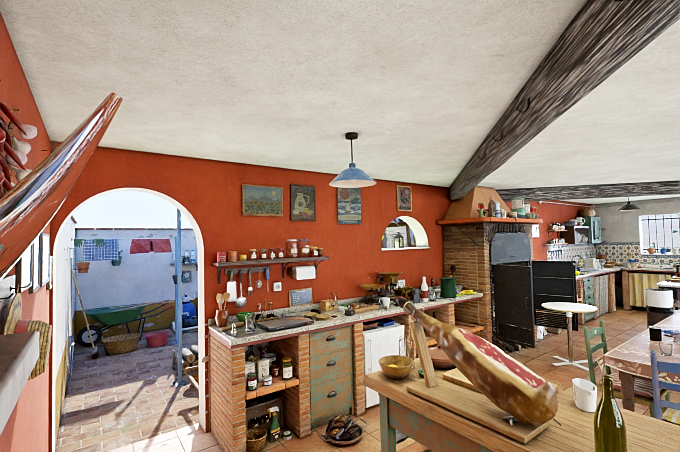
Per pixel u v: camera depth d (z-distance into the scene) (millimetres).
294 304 3521
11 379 217
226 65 1484
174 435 2959
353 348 3253
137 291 6512
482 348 1414
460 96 1865
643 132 2603
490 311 4463
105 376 4351
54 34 1241
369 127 2338
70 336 3649
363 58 1454
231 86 1682
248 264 3075
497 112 2116
